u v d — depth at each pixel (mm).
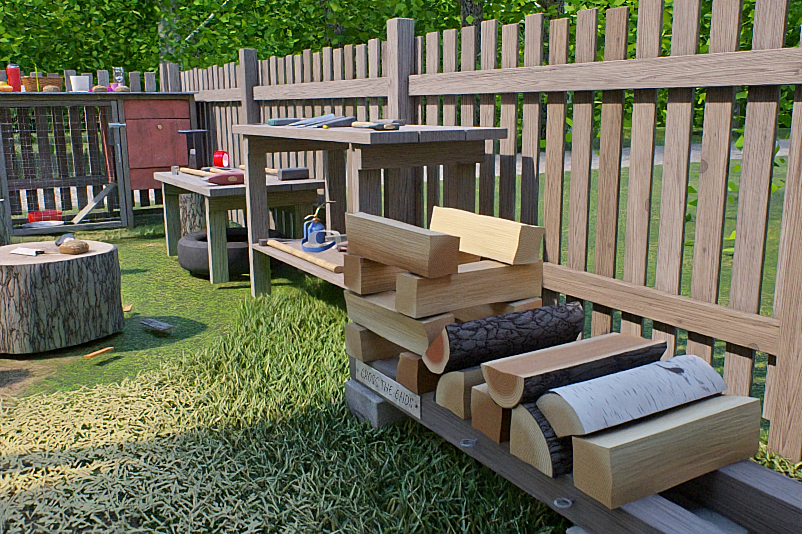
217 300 3591
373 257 1954
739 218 1972
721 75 1925
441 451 1854
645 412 1417
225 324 3194
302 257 3068
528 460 1460
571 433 1372
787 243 1866
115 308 2985
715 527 1239
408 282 1791
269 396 2181
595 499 1358
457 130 2488
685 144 2088
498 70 2681
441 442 1912
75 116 6056
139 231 5275
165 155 5607
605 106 2322
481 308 2033
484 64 2806
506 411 1535
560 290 2538
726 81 1914
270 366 2523
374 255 1949
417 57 3187
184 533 1631
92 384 2516
